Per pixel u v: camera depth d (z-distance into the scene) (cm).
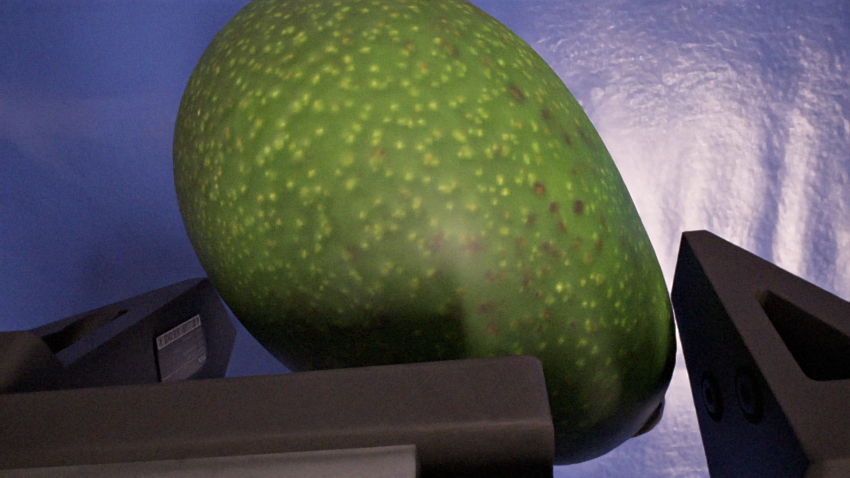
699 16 20.8
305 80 7.5
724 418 9.3
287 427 5.3
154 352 9.2
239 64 8.0
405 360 7.9
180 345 9.9
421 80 7.4
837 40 20.5
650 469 22.8
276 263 7.8
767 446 7.9
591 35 21.1
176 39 22.2
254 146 7.6
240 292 8.5
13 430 5.7
